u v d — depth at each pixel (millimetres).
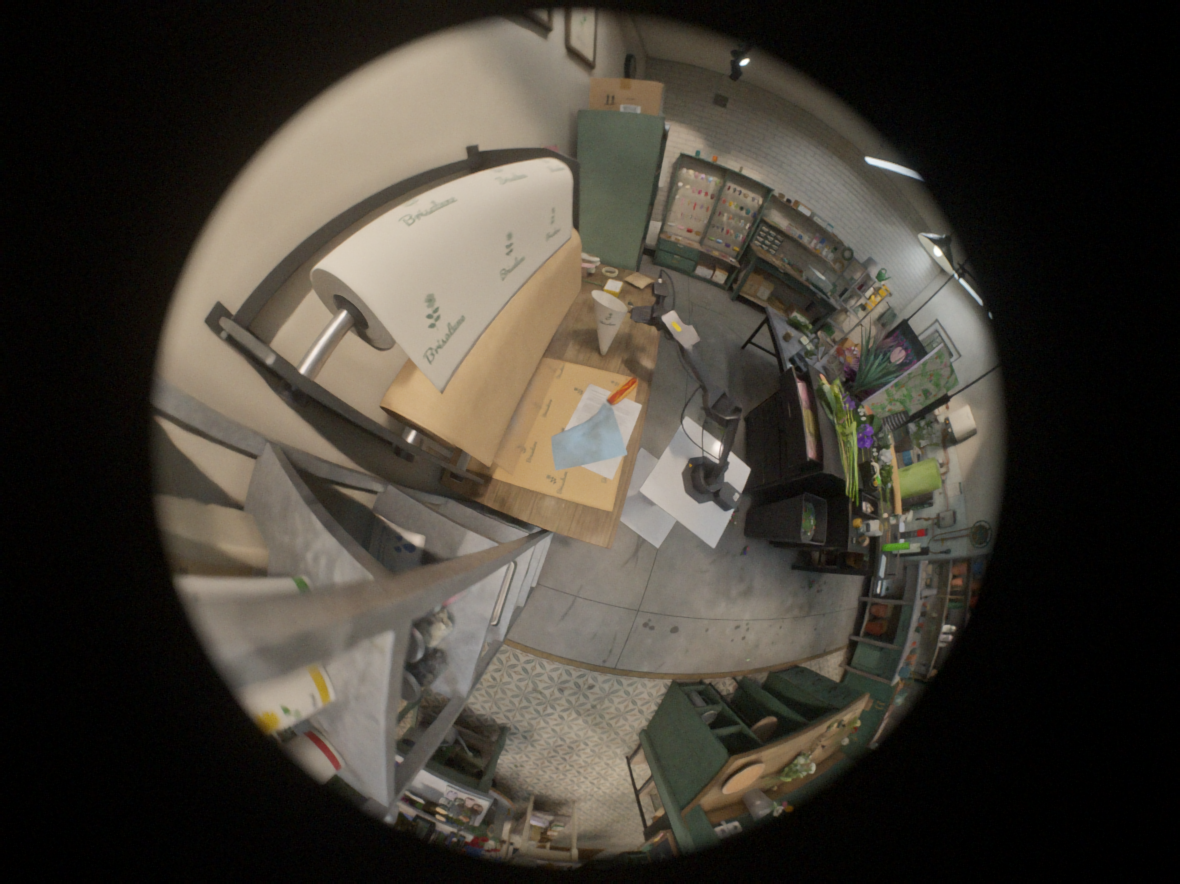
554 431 747
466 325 233
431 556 384
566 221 349
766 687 811
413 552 364
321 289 95
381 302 119
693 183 1514
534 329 416
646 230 1380
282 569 84
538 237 289
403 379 230
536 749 721
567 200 307
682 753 421
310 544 102
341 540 115
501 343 324
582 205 833
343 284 91
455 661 297
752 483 1414
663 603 1271
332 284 90
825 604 1078
